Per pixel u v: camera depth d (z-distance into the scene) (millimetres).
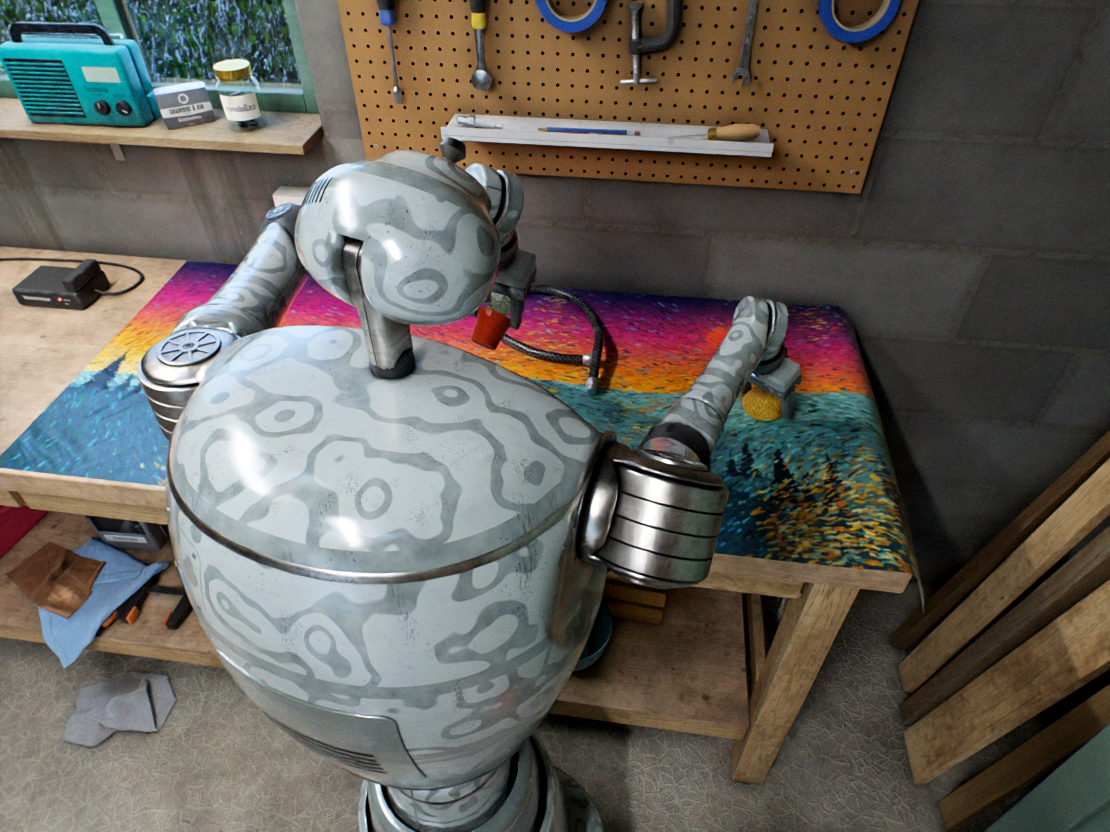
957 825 1555
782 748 1718
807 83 1192
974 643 1558
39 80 1344
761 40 1159
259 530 513
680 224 1418
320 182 544
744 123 1249
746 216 1388
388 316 555
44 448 1205
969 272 1400
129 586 1724
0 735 1751
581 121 1279
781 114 1231
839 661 1879
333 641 527
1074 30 1110
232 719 1776
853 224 1368
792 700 1384
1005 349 1502
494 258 544
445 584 513
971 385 1574
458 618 526
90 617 1665
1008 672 1455
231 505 523
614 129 1252
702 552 586
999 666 1483
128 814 1620
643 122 1273
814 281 1460
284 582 514
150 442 1214
